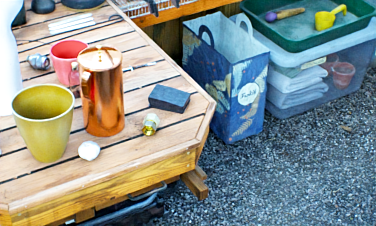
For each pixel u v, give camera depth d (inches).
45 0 93.53
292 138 125.55
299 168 119.53
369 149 123.61
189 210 111.21
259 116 124.27
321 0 136.12
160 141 73.84
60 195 68.14
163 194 113.19
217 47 131.62
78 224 98.51
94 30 91.17
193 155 75.54
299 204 112.69
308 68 124.19
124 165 70.84
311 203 112.91
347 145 124.22
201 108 78.38
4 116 76.88
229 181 116.88
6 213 66.17
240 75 116.75
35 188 68.10
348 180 117.36
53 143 68.61
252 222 109.65
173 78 82.92
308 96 133.22
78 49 82.34
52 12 94.69
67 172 69.94
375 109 132.67
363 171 119.01
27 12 94.61
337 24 129.08
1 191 67.73
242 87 118.42
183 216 110.48
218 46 131.29
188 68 127.75
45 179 69.11
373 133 127.12
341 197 114.20
